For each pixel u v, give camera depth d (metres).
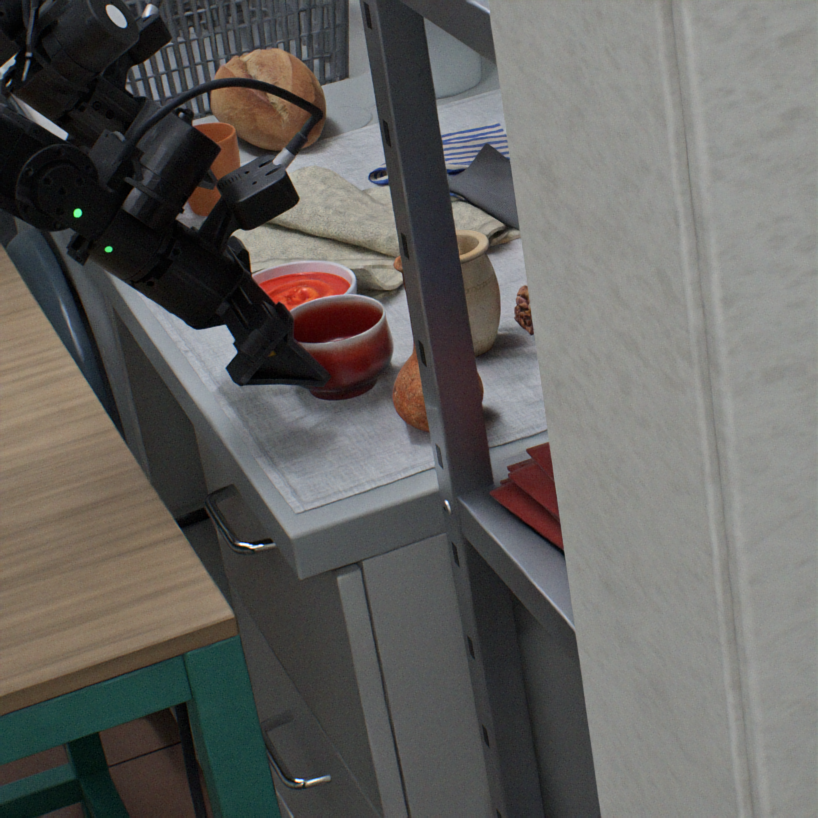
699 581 0.657
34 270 2.476
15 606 1.404
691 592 0.665
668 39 0.578
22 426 1.635
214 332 1.744
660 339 0.633
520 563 1.349
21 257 2.510
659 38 0.577
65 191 1.446
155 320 1.782
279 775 1.717
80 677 1.334
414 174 1.343
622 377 0.670
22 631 1.376
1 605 1.407
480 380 1.547
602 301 0.668
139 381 2.253
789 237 0.603
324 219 1.820
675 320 0.619
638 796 0.769
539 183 0.691
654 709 0.727
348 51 2.332
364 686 1.514
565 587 1.318
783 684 0.656
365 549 1.475
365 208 1.856
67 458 1.580
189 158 1.499
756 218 0.597
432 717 1.544
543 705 1.582
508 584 1.376
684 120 0.586
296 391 1.634
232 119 2.080
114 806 2.389
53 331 1.782
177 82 2.399
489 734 1.515
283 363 1.555
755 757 0.665
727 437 0.619
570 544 0.761
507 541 1.374
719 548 0.640
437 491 1.484
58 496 1.531
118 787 2.645
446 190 1.356
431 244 1.364
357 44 2.449
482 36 1.143
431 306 1.378
